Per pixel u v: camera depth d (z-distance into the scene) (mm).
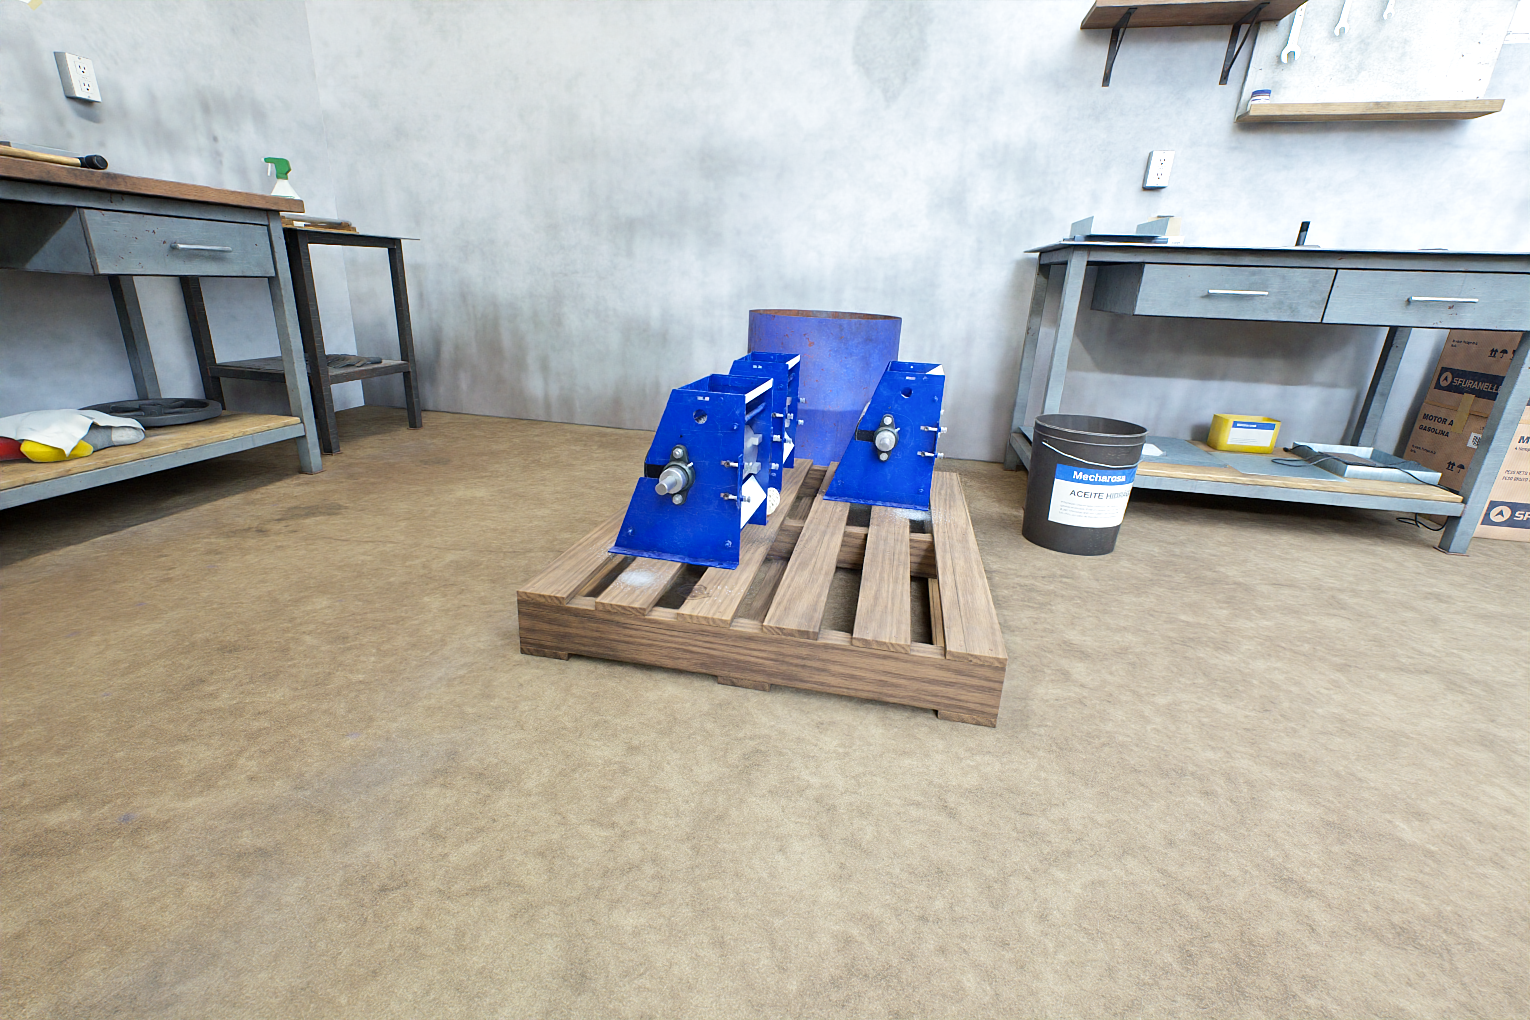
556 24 2830
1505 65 2307
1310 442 2738
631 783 1034
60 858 876
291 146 3004
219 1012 708
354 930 795
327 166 3191
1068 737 1189
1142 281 2097
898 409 1850
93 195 1699
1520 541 2299
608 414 3295
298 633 1401
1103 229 2659
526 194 3060
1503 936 867
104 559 1691
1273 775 1124
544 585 1343
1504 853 996
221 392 2698
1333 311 2026
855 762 1101
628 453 2871
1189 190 2569
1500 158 2377
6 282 2126
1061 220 2678
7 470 1666
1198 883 912
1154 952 815
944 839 959
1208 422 2787
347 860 885
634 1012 720
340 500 2163
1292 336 2643
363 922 805
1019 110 2599
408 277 3290
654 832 947
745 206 2891
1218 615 1670
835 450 2475
